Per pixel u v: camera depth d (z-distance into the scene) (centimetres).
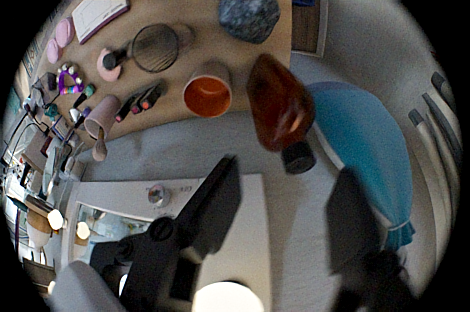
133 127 31.9
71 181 28.6
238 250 12.7
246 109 30.0
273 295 11.2
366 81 33.3
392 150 9.8
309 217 16.4
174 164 25.0
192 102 22.1
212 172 5.5
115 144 33.6
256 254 12.2
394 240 6.4
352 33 25.5
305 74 41.8
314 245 14.0
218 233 5.0
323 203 17.0
